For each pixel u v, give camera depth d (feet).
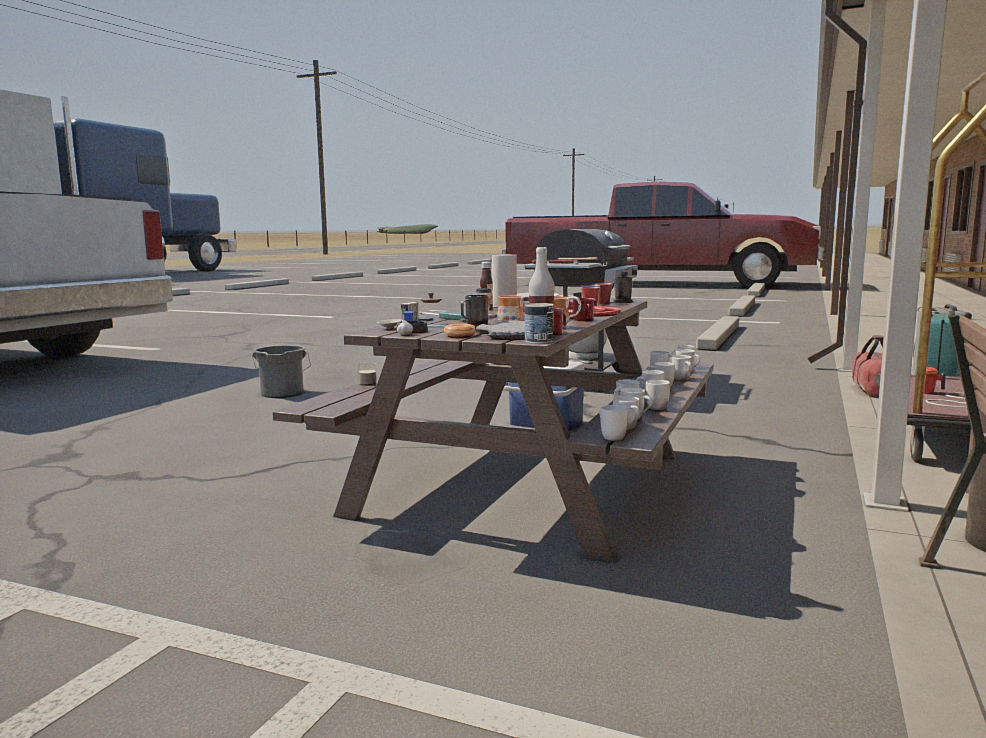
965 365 7.305
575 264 15.059
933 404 11.373
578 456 7.924
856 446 11.944
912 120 8.585
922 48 8.441
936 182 10.293
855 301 17.847
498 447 8.276
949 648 6.244
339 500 9.095
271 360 15.608
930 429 12.915
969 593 7.170
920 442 10.936
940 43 8.372
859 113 17.222
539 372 7.806
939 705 5.511
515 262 10.865
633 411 7.670
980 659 6.090
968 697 5.605
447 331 7.805
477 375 12.258
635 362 11.332
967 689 5.700
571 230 15.749
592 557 7.916
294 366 15.902
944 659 6.087
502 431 8.224
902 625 6.597
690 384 9.955
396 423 8.744
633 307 10.765
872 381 15.190
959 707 5.490
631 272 16.899
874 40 16.859
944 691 5.674
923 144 8.581
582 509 7.871
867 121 17.158
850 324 17.969
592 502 7.850
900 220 8.788
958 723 5.316
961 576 7.514
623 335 11.335
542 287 7.566
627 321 11.143
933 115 8.501
